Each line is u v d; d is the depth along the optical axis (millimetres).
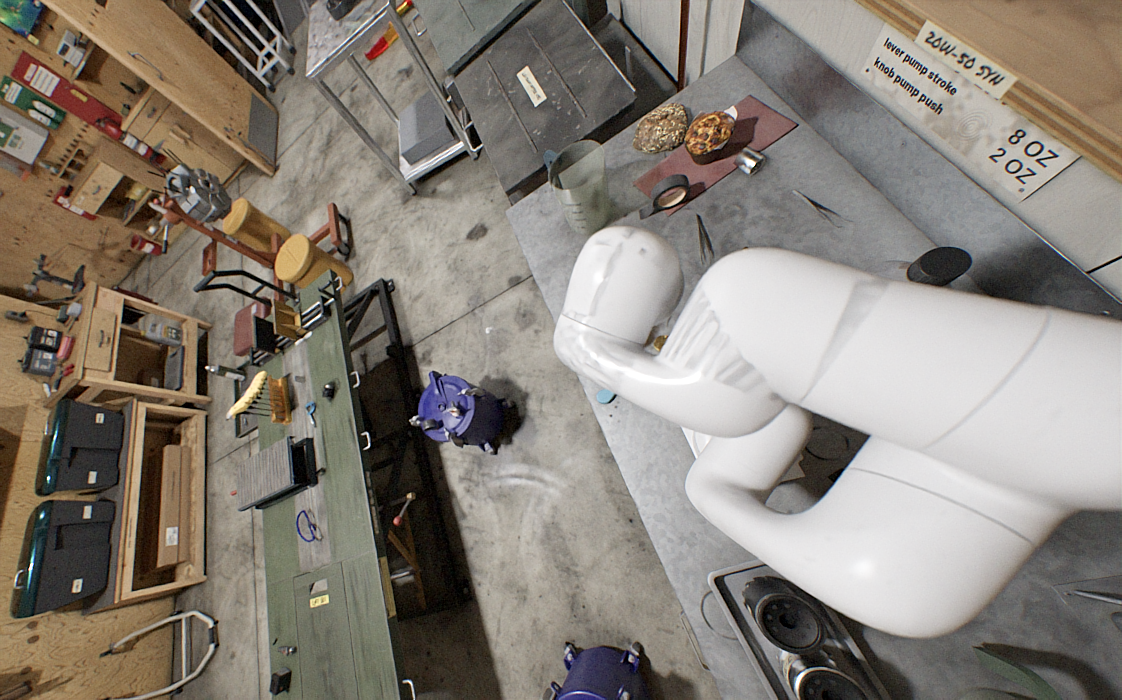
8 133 3377
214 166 3880
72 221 4333
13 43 2993
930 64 460
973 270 523
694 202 745
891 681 485
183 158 3731
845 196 625
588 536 1521
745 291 202
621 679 1182
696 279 711
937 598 190
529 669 1518
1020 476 149
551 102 978
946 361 153
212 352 3464
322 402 1700
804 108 668
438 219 2374
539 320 1855
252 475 1617
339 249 2684
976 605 188
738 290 204
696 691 1249
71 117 3502
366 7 1634
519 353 1869
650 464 679
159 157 3992
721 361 209
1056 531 448
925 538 195
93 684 2326
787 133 689
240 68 3957
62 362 2684
